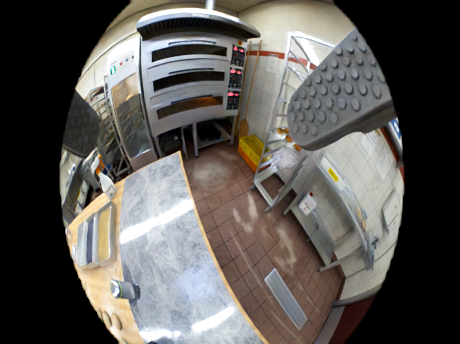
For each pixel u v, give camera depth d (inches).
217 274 10.07
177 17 10.65
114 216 9.18
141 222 11.35
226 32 29.93
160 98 36.44
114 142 39.76
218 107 59.05
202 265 10.44
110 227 7.10
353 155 22.03
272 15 22.26
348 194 23.61
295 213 47.23
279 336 15.47
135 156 48.80
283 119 55.97
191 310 6.66
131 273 6.27
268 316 23.73
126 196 12.80
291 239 46.99
